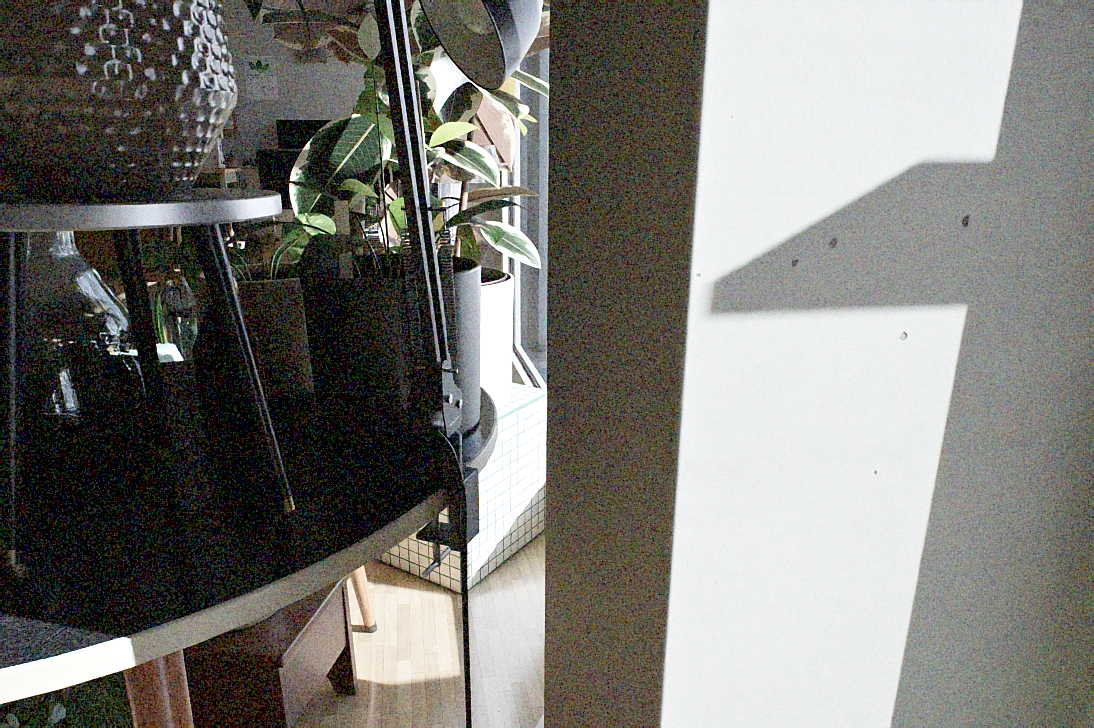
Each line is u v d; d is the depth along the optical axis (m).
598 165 0.412
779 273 0.301
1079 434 0.359
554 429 0.578
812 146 0.288
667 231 0.310
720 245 0.292
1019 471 0.358
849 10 0.275
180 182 0.526
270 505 0.608
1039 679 0.405
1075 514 0.374
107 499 0.617
